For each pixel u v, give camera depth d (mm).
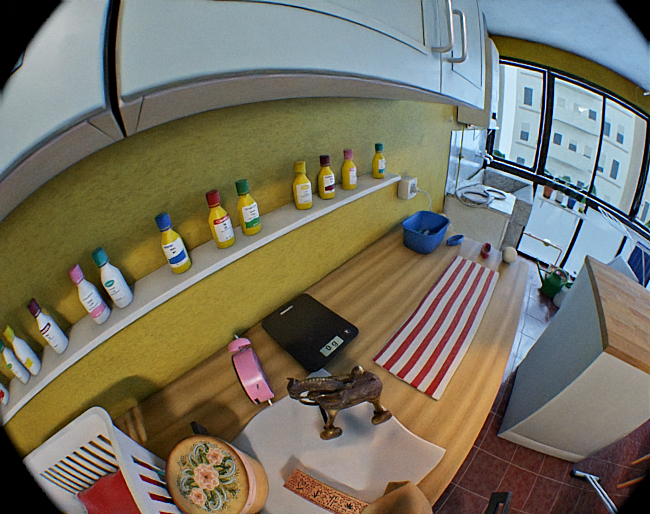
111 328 248
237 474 236
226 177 424
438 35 231
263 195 509
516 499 525
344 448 364
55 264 192
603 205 1325
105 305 260
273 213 528
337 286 753
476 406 400
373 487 292
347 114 590
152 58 64
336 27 130
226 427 387
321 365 510
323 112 530
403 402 439
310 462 339
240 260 526
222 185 425
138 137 260
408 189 919
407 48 199
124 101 74
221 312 531
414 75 228
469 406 404
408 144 887
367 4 134
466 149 1535
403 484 287
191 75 86
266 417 416
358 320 638
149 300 302
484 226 1362
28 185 71
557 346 796
